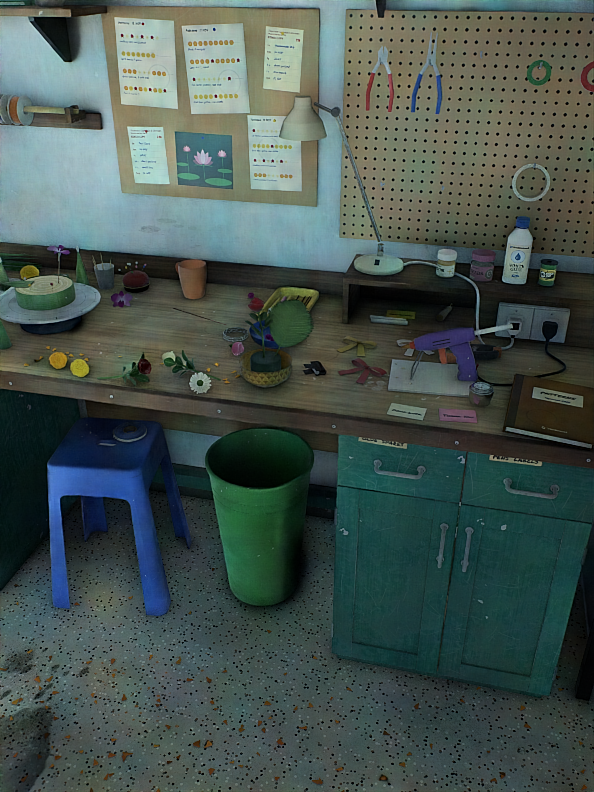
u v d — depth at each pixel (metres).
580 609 2.298
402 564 1.853
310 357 1.879
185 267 2.214
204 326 2.039
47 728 1.936
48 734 1.919
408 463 1.697
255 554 2.175
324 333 2.002
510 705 1.999
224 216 2.214
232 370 1.818
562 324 1.883
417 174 1.998
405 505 1.757
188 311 2.127
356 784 1.806
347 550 1.867
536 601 1.808
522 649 1.893
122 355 1.887
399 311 2.126
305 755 1.872
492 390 1.651
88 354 1.891
